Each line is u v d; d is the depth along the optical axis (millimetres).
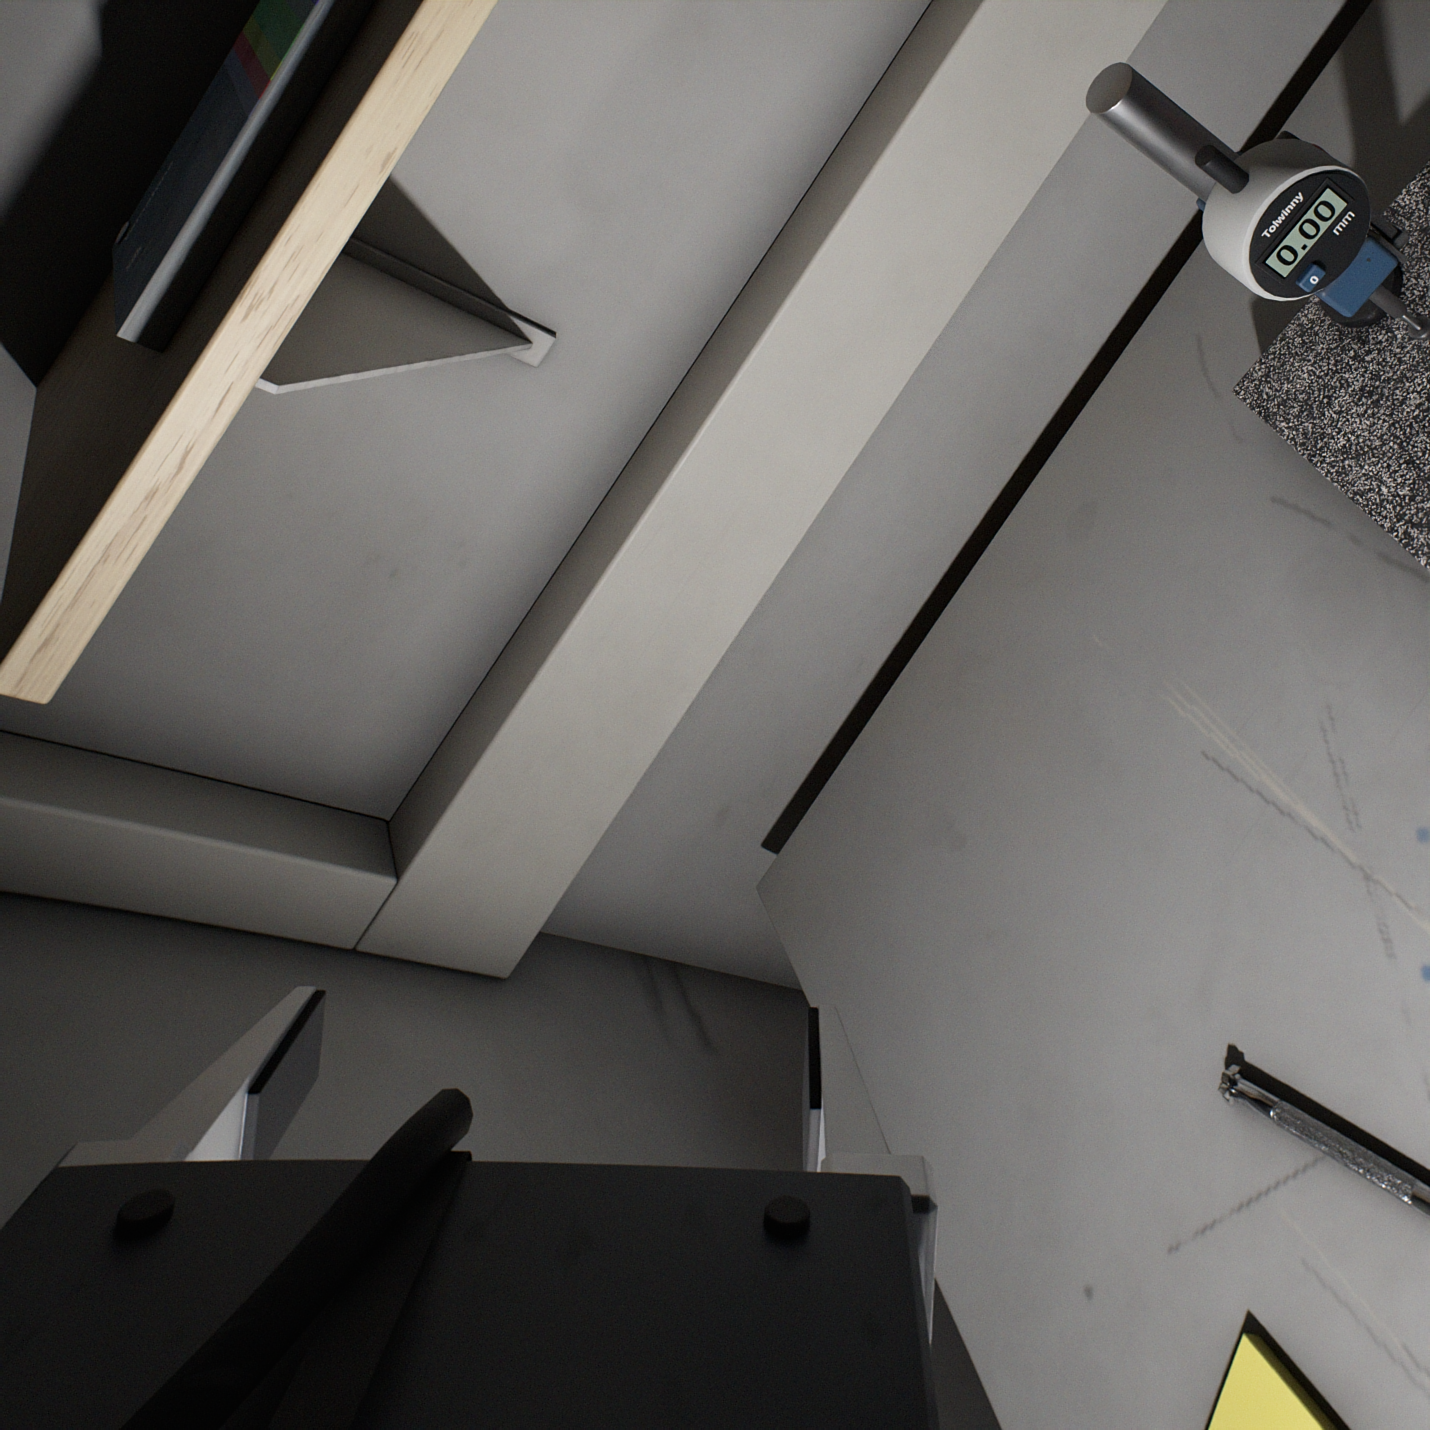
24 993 672
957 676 859
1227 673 722
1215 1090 640
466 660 823
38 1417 162
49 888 716
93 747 751
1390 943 611
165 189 555
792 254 778
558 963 905
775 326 764
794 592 904
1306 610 704
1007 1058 724
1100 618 796
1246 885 668
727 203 781
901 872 827
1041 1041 714
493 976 855
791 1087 940
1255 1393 573
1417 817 624
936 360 881
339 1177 195
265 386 511
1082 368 932
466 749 810
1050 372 923
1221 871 680
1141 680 759
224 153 499
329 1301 174
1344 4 906
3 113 625
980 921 771
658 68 735
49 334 666
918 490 915
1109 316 925
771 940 1012
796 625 915
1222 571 750
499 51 699
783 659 921
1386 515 646
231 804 775
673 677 826
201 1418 152
